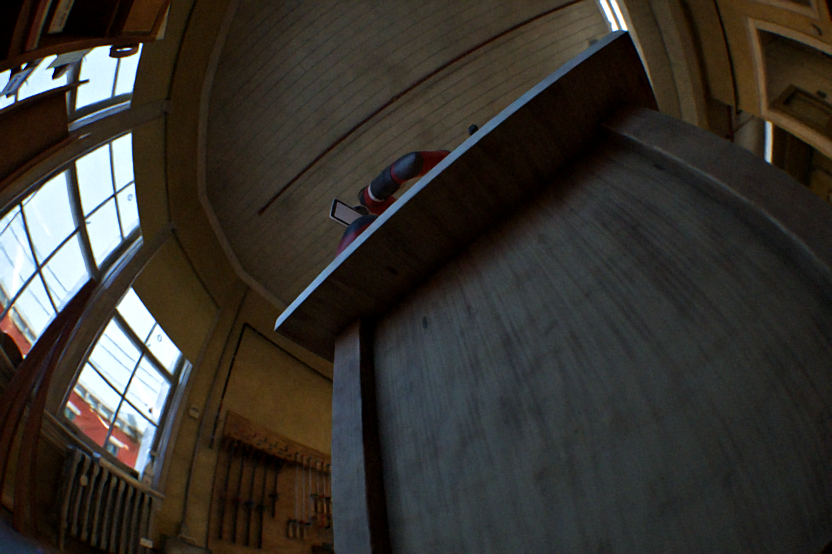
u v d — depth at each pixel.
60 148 0.564
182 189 2.159
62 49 0.142
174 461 1.459
